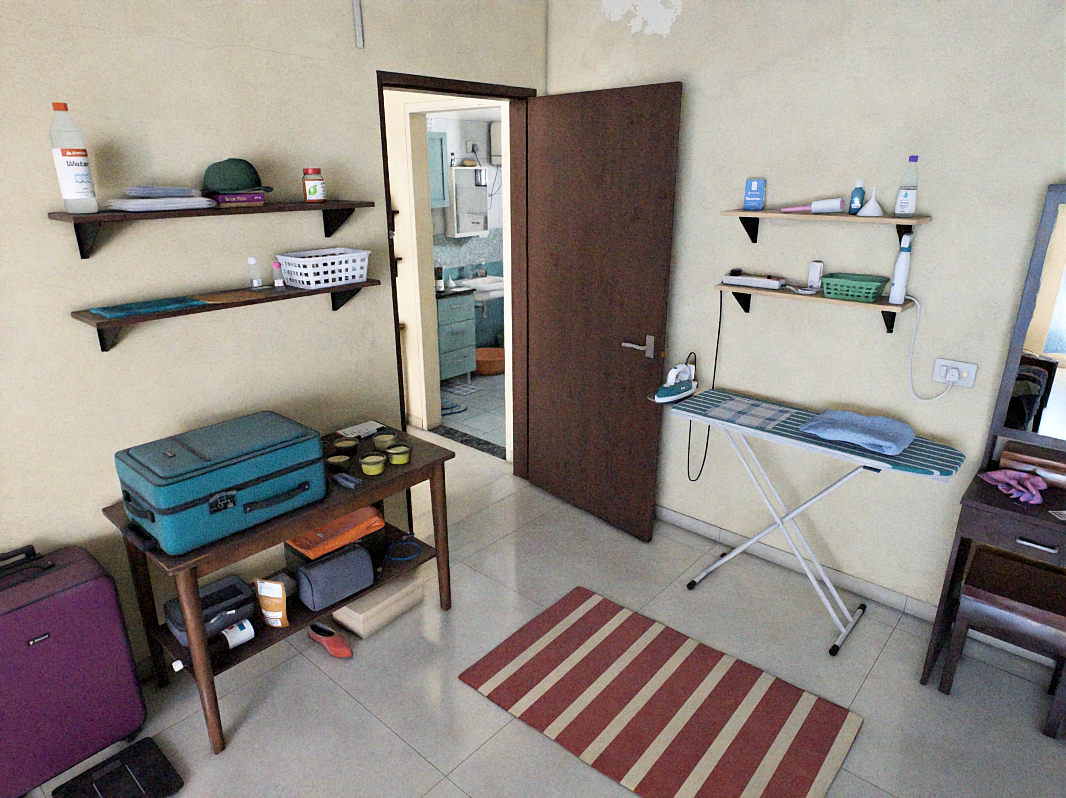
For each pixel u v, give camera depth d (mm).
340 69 2517
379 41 2612
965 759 2122
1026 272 2263
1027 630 2161
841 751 2140
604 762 2103
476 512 3636
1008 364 2224
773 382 2955
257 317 2486
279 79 2355
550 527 3484
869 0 2366
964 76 2242
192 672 2129
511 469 4148
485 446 4488
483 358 6279
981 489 2222
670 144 2727
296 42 2372
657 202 2838
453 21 2849
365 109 2631
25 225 1910
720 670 2484
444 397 5434
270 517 2116
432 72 2826
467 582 3027
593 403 3402
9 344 1943
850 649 2604
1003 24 2143
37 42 1841
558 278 3391
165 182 2156
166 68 2088
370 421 2921
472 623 2757
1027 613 2146
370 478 2401
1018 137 2188
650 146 2802
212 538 1984
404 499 3243
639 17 2943
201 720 2278
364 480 2386
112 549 2281
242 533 2044
